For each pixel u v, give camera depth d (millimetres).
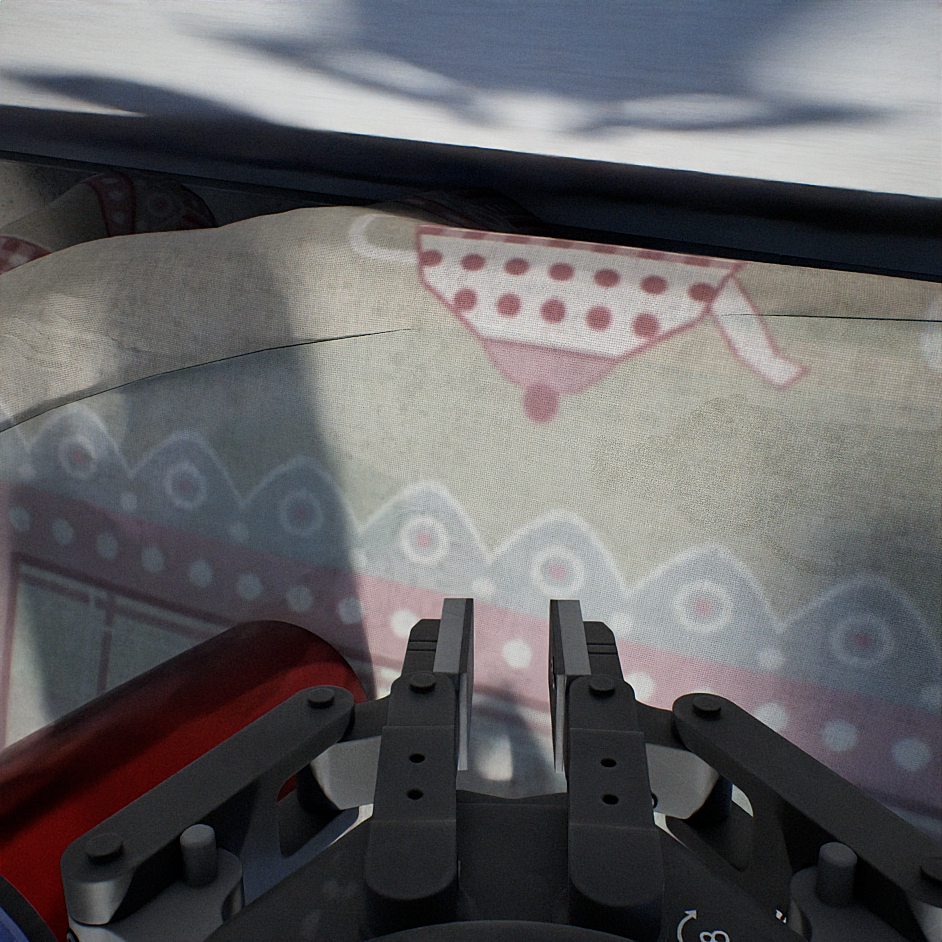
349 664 369
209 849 142
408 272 332
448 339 331
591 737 156
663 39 151
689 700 176
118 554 394
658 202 486
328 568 365
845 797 149
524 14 148
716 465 312
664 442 316
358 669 368
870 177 277
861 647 309
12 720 426
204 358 367
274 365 357
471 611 214
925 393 287
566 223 906
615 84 193
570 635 203
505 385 329
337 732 172
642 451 319
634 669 334
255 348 358
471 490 342
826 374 295
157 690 292
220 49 220
